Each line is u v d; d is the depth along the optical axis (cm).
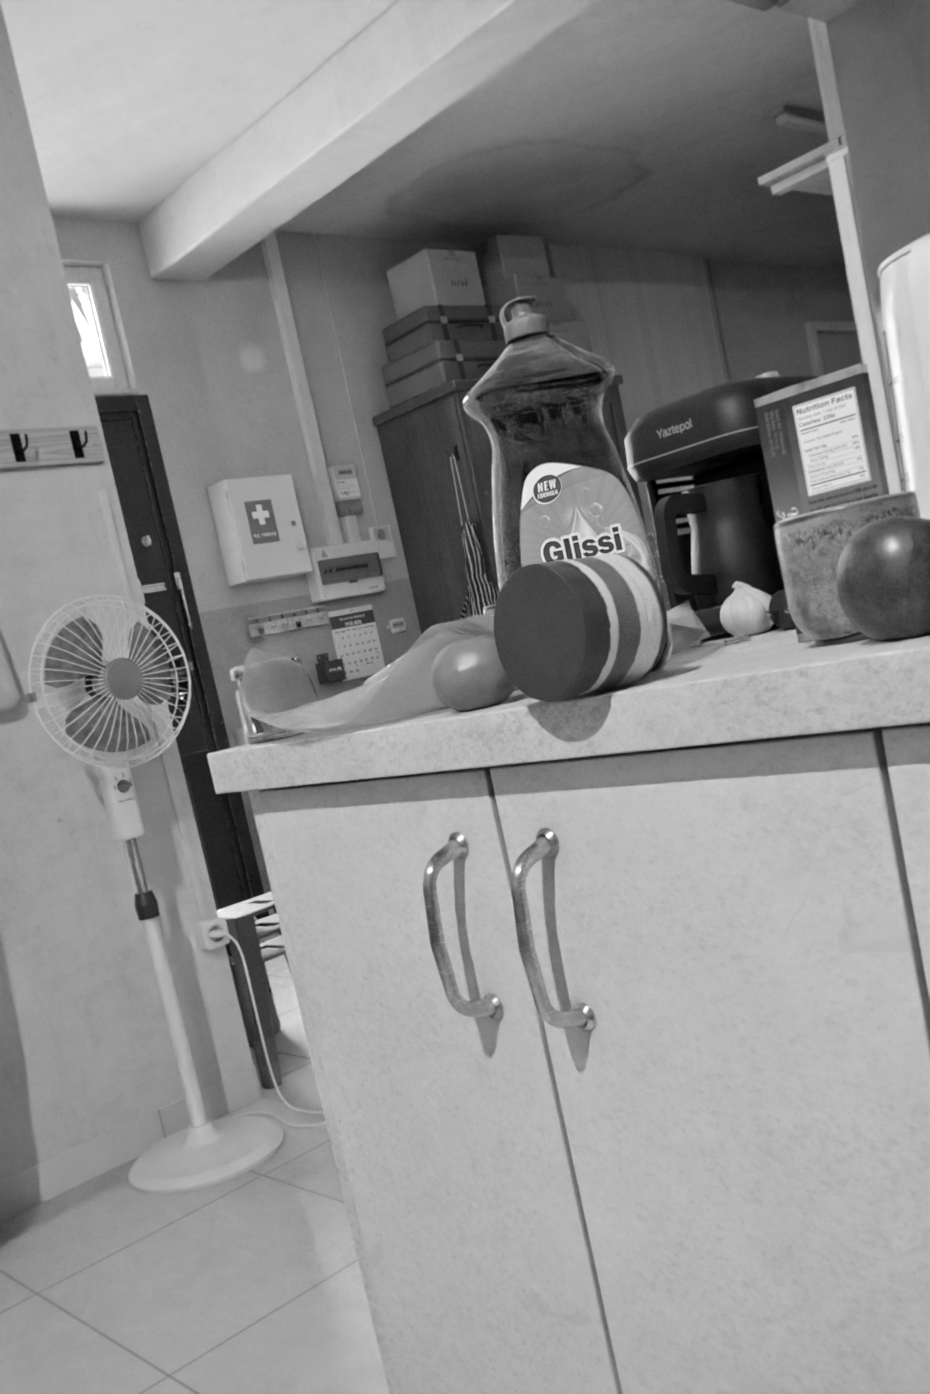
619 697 77.5
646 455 124.8
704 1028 81.2
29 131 275.1
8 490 266.9
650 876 81.6
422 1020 103.6
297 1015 363.5
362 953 107.9
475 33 348.6
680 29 424.4
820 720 67.5
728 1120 81.4
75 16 337.4
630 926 83.9
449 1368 112.6
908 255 83.6
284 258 532.8
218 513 497.9
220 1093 290.6
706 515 123.8
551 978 90.9
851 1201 75.7
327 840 107.9
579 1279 96.3
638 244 668.1
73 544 275.8
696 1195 85.1
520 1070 95.8
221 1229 229.5
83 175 436.3
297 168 414.4
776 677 68.9
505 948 93.9
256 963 304.0
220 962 293.2
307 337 538.1
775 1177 79.6
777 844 73.7
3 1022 259.1
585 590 75.6
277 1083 303.7
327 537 536.8
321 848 108.8
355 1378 172.2
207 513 500.4
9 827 262.5
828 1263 78.0
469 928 96.4
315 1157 253.9
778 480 86.1
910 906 69.0
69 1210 254.2
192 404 499.0
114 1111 273.7
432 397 526.5
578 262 645.9
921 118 127.0
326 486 535.3
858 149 132.3
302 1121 276.1
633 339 671.0
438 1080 103.9
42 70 361.2
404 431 546.7
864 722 65.6
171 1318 200.3
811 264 796.6
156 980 262.5
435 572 552.6
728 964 78.5
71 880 270.7
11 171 271.8
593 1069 89.8
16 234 271.7
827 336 809.4
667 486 132.2
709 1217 84.7
